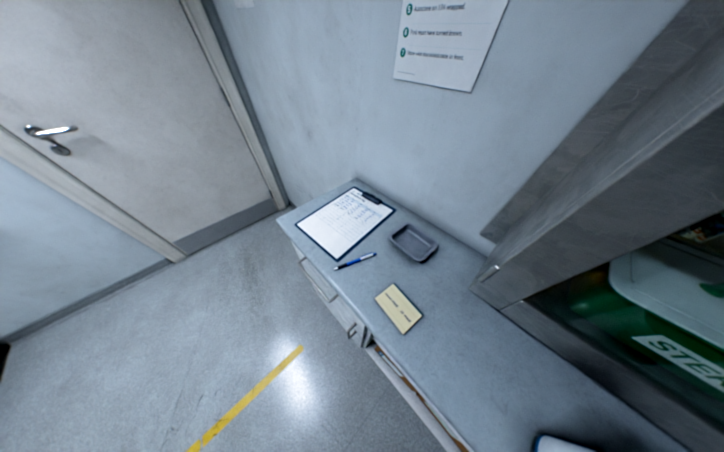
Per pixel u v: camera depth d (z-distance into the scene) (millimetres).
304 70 682
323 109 722
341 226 599
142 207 1170
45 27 688
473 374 347
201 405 939
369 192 734
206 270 1461
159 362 1057
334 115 692
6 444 844
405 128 503
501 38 294
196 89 1044
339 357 1083
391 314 411
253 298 1314
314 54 604
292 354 1090
